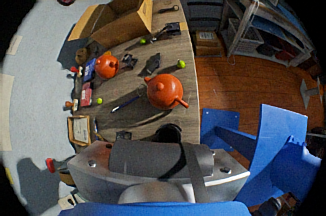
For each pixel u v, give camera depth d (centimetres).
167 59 28.4
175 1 28.3
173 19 28.3
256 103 88.5
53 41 22.4
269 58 72.0
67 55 34.7
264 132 17.3
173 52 28.0
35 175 13.0
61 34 25.5
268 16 19.4
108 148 7.8
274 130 16.1
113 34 27.7
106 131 33.6
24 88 13.0
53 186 20.8
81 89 39.6
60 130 34.5
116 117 32.5
